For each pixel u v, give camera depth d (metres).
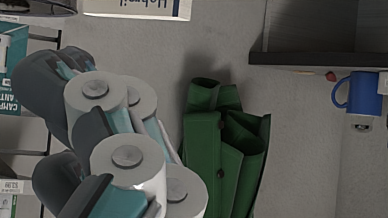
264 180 2.488
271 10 2.442
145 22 2.245
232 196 2.201
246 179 2.218
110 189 0.119
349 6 2.605
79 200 0.117
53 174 0.167
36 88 0.134
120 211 0.117
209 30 2.358
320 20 2.544
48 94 0.134
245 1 2.420
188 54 2.324
